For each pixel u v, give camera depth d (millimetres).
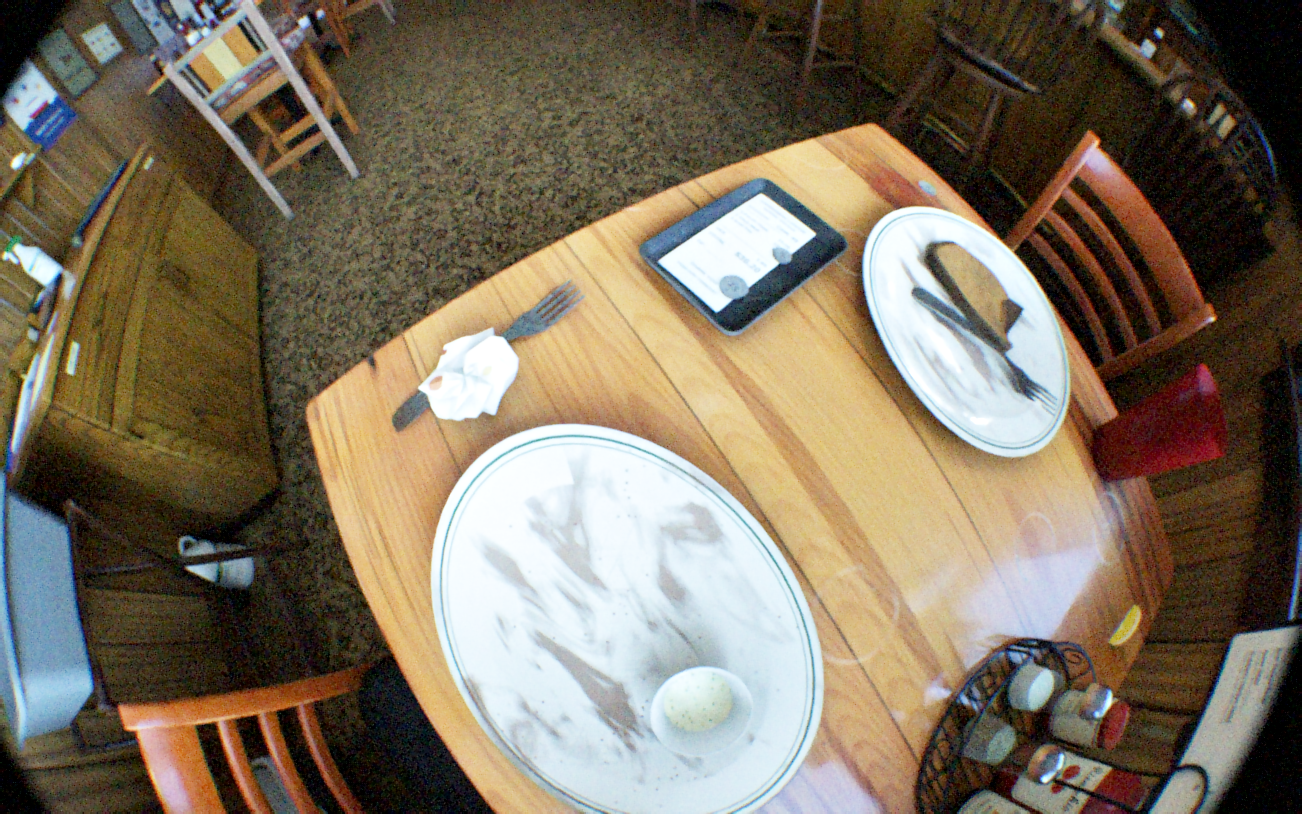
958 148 1071
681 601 268
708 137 1442
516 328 338
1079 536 253
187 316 813
